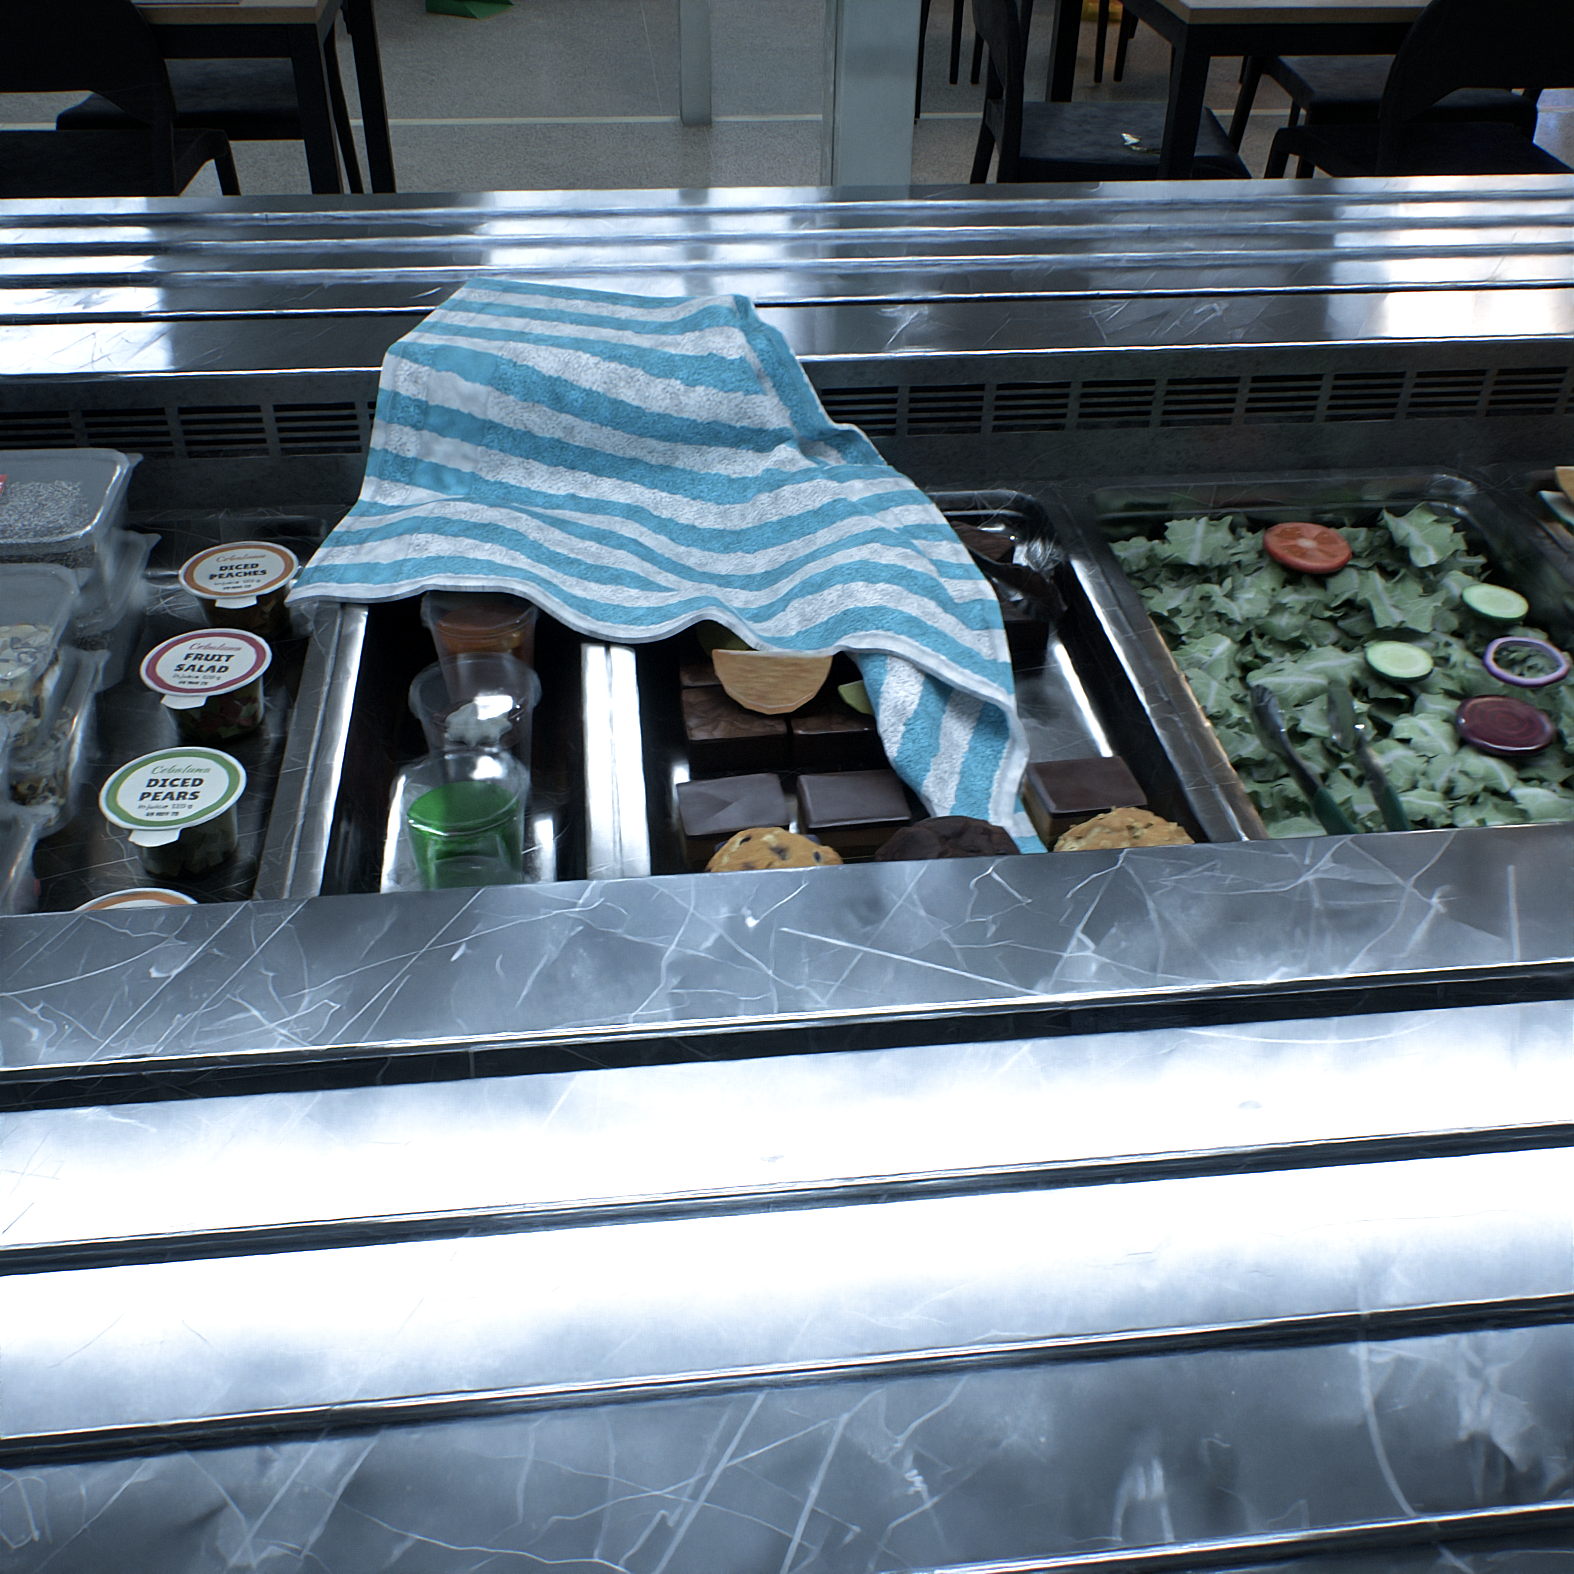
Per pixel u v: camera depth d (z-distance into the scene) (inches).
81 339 44.34
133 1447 18.84
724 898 26.65
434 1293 20.57
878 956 25.63
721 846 31.96
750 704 38.31
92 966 25.09
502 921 26.10
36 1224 21.27
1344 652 43.55
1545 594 44.30
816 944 25.82
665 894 26.70
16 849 35.48
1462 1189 22.22
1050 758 38.93
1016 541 47.09
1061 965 25.55
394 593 40.77
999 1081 23.60
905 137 69.28
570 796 38.63
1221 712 40.43
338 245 50.55
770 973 25.27
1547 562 44.24
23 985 24.73
